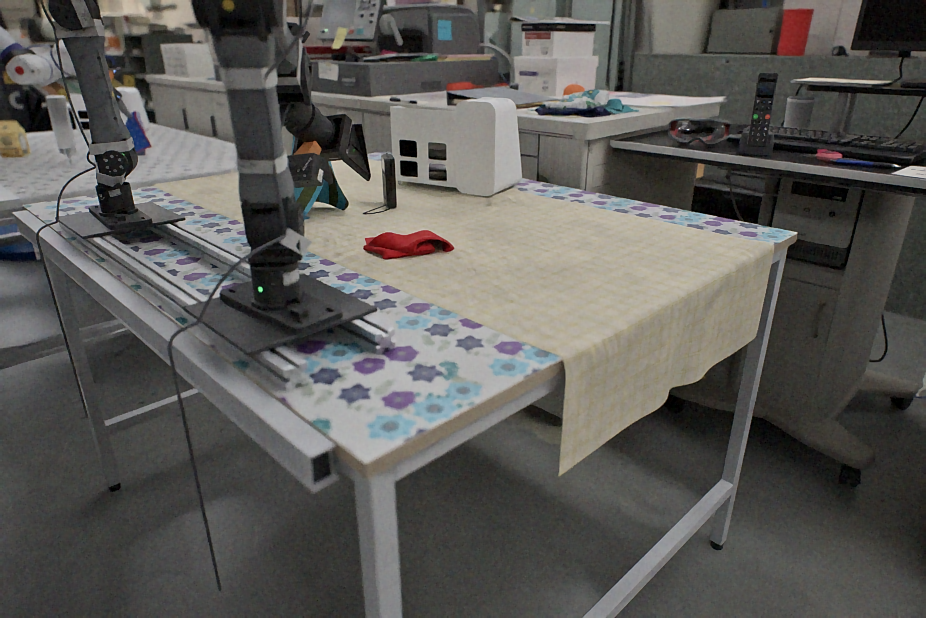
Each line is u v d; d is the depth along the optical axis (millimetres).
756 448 2017
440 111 1556
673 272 1076
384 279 1045
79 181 2251
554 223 1357
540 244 1220
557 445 2031
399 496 1806
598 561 1583
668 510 1753
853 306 1810
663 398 1017
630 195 1987
